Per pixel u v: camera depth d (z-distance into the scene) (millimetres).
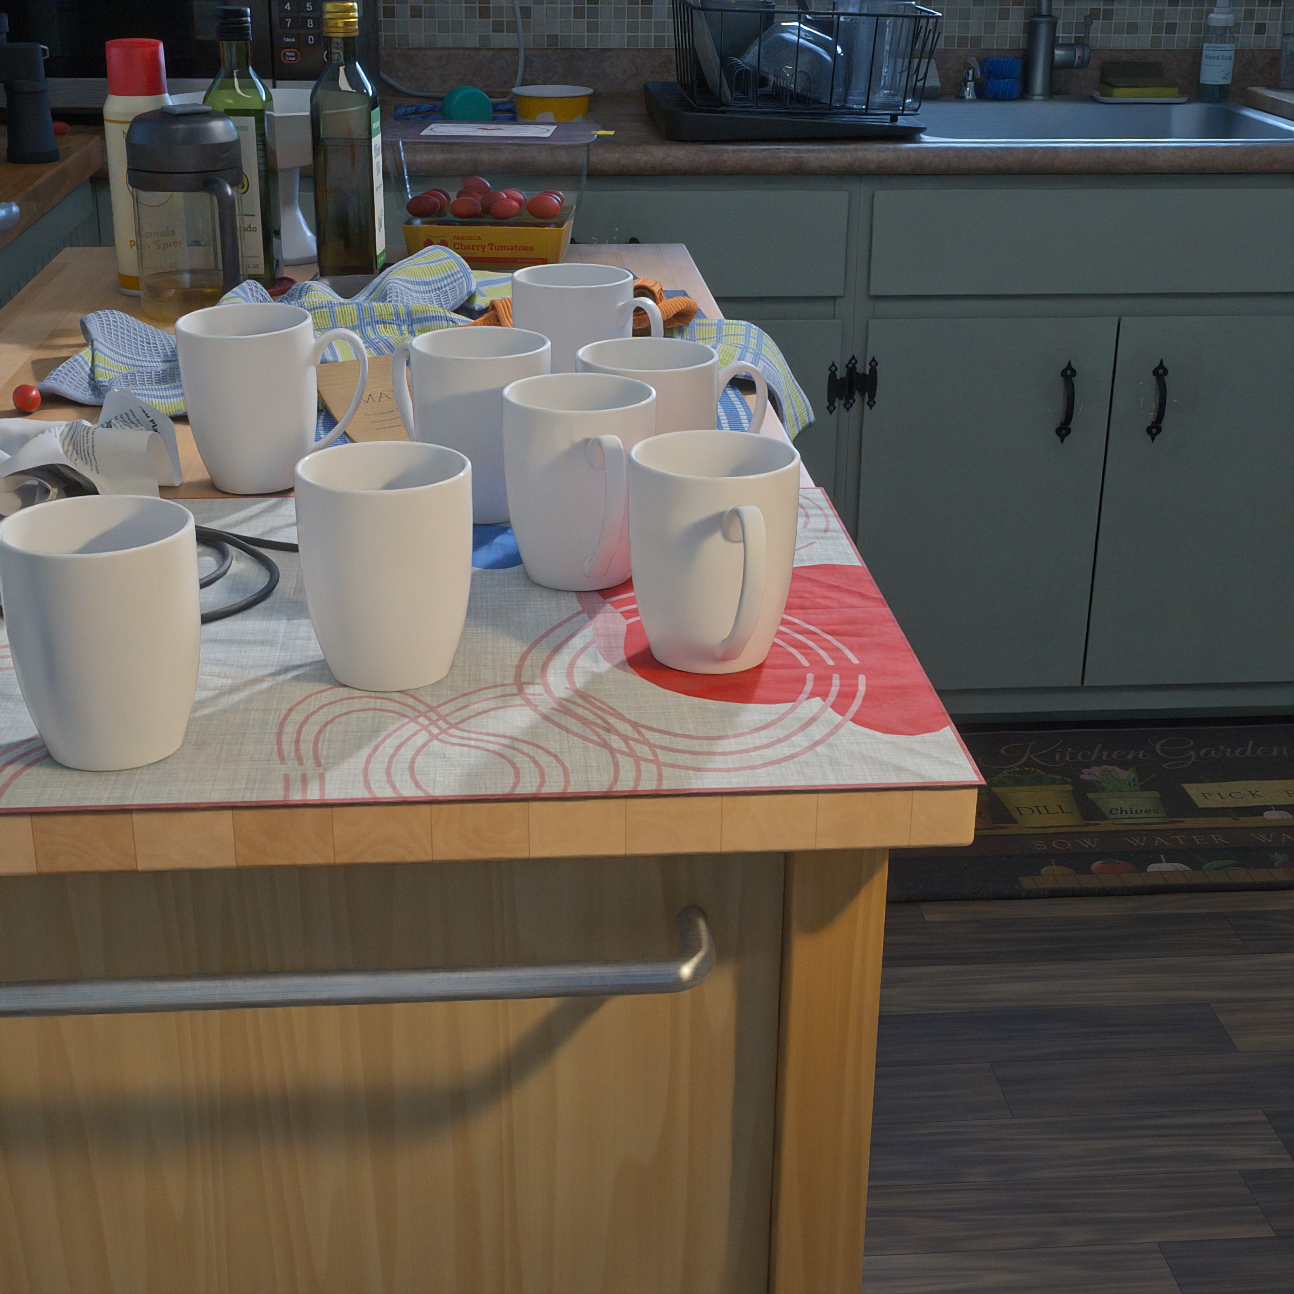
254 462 1198
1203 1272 1882
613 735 886
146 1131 965
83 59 2712
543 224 1960
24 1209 976
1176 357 2798
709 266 2693
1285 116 2972
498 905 933
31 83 2273
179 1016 942
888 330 2748
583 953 947
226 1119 966
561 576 1053
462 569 920
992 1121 2104
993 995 2338
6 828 816
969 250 2717
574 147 2614
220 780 840
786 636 1001
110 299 1747
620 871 932
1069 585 2918
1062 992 2345
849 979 939
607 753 869
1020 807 2782
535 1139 986
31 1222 980
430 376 1126
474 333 1188
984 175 2690
